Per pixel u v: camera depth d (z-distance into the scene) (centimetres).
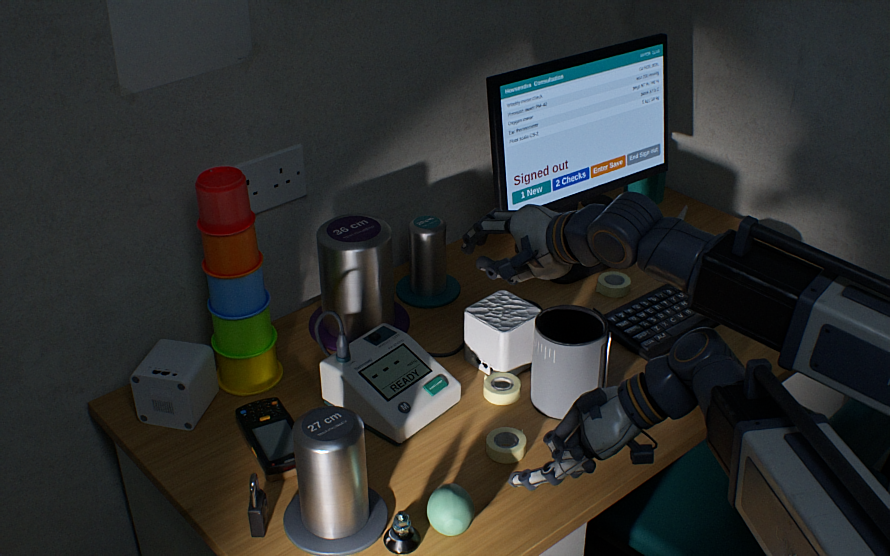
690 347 111.8
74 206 143.2
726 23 191.7
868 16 169.4
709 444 104.0
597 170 181.6
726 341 168.0
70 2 131.1
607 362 149.7
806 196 191.7
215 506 136.5
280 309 176.4
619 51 176.3
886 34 168.1
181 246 157.9
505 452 142.8
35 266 142.7
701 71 200.0
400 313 173.6
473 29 180.2
